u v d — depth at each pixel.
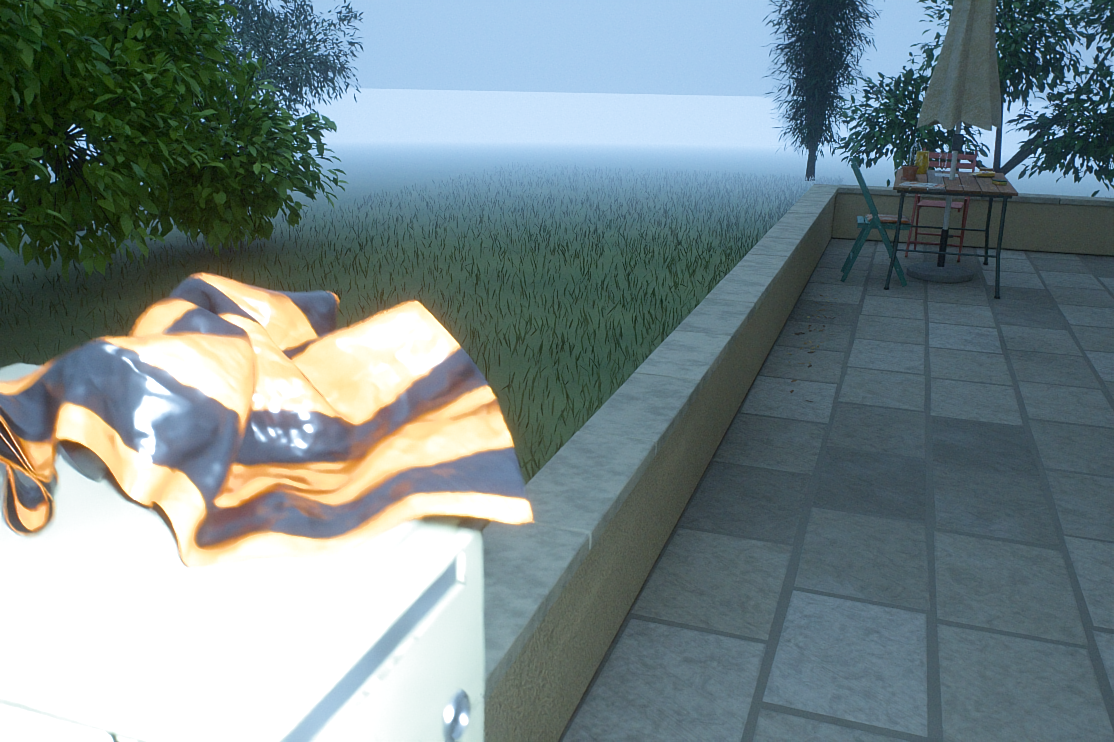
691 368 3.479
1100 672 2.554
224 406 0.452
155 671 0.344
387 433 0.541
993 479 3.755
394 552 0.488
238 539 0.427
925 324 6.047
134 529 0.448
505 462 0.473
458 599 0.573
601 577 2.459
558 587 2.051
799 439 4.136
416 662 0.528
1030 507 3.516
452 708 0.575
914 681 2.506
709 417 3.740
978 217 8.630
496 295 6.559
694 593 2.911
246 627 0.371
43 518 0.444
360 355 0.550
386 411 0.551
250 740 0.382
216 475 0.430
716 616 2.790
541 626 2.035
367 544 0.437
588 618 2.384
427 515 0.479
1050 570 3.072
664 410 3.055
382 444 0.503
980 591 2.942
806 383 4.875
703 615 2.794
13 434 0.434
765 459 3.918
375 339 0.549
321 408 0.531
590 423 2.936
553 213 9.931
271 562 0.420
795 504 3.518
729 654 2.610
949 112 6.902
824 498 3.570
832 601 2.879
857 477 3.757
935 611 2.834
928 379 4.968
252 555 0.414
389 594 0.488
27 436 0.444
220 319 0.502
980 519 3.417
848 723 2.343
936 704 2.417
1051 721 2.357
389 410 0.551
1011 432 4.246
